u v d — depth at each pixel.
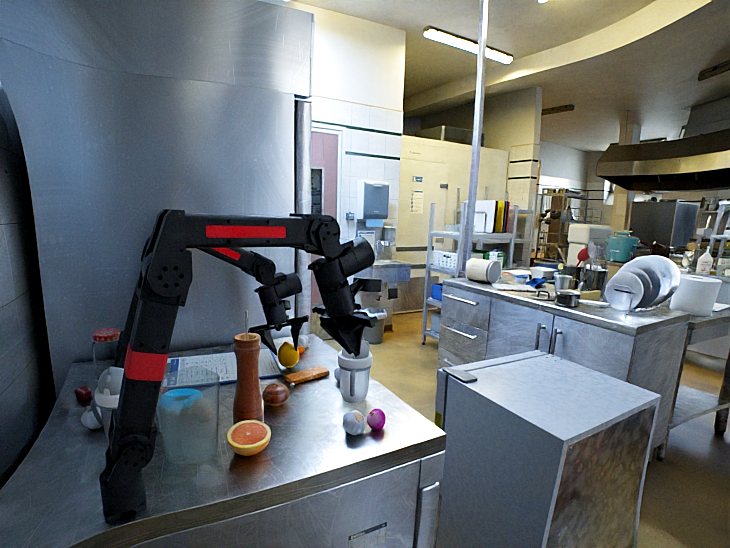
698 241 3.904
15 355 0.981
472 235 3.398
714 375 3.449
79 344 1.120
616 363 1.741
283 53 1.257
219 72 1.176
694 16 3.179
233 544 0.630
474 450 1.130
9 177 1.043
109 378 0.690
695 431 2.496
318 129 3.658
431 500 0.848
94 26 1.006
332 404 0.934
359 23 3.669
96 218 1.089
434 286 3.958
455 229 5.480
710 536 1.733
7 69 0.955
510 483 1.012
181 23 1.096
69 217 1.053
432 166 5.115
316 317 3.996
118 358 0.900
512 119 5.781
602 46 3.576
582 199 10.554
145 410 0.551
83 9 0.995
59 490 0.602
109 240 1.116
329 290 0.698
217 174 1.230
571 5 3.199
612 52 3.557
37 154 0.992
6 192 1.012
